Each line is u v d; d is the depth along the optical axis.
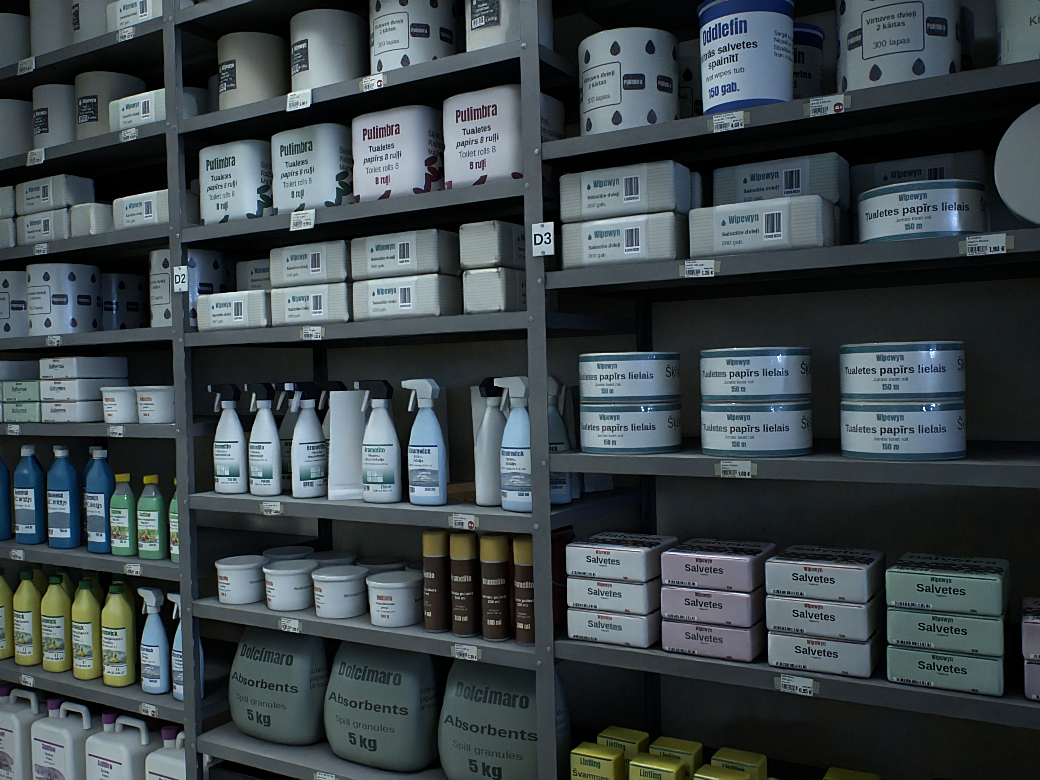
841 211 1.673
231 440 2.298
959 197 1.461
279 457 2.246
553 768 1.796
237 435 2.302
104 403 2.506
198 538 2.770
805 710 2.050
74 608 2.613
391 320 1.972
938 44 1.502
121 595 2.558
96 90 2.554
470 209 2.117
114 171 2.778
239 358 2.908
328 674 2.277
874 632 1.583
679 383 1.791
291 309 2.148
